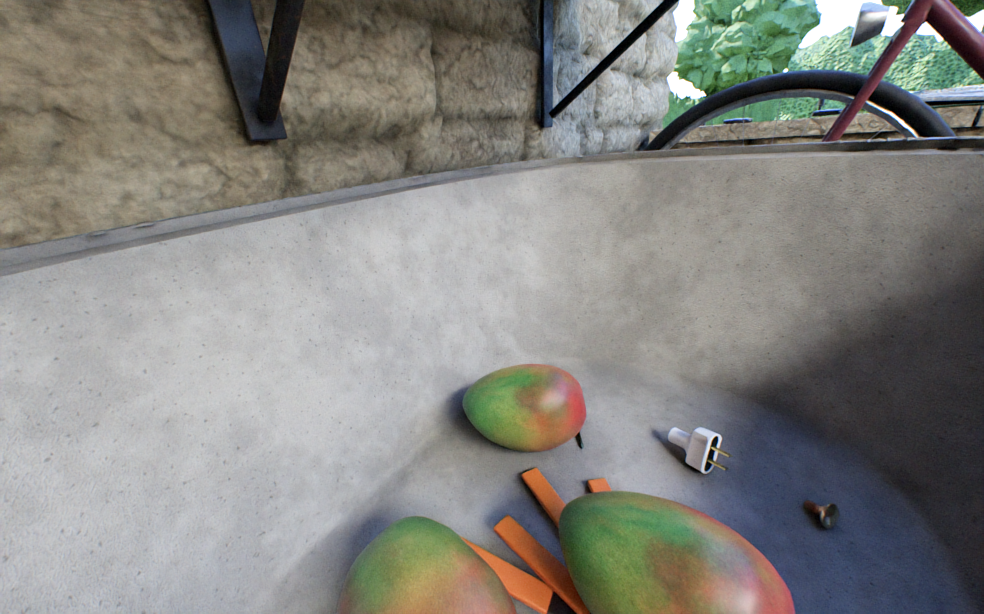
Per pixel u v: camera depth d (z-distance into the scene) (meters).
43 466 0.188
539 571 0.245
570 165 0.503
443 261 0.421
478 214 0.458
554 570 0.246
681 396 0.418
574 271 0.498
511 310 0.479
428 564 0.193
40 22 0.226
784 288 0.377
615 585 0.178
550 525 0.293
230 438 0.258
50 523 0.184
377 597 0.181
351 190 0.356
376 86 0.437
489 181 0.469
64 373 0.201
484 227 0.463
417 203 0.403
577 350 0.498
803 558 0.252
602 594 0.182
